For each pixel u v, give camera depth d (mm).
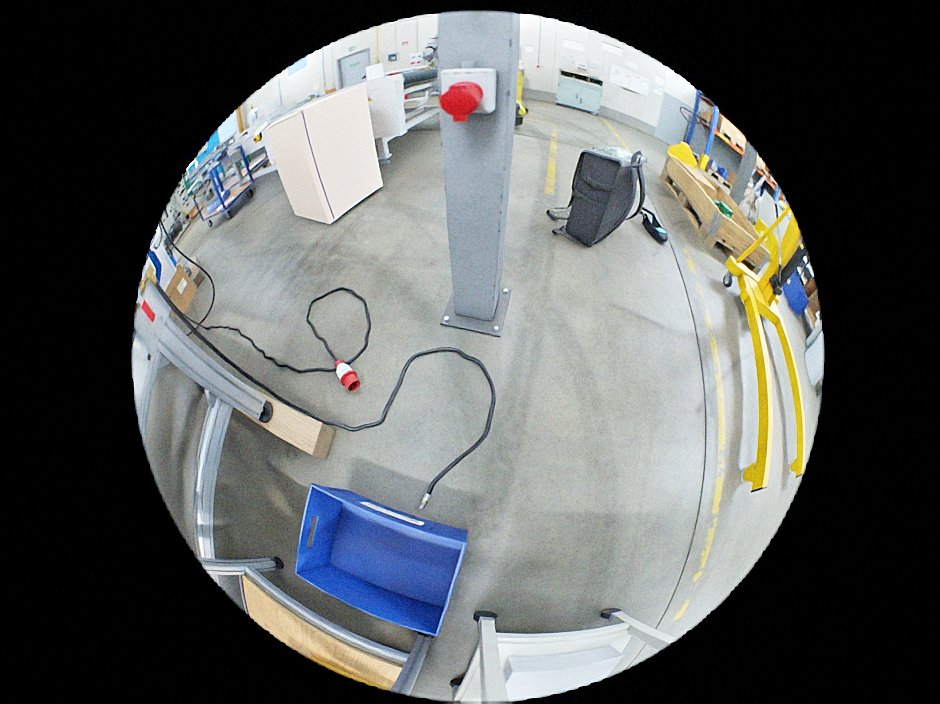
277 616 284
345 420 857
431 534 522
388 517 554
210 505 397
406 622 411
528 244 1242
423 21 1629
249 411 630
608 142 2339
